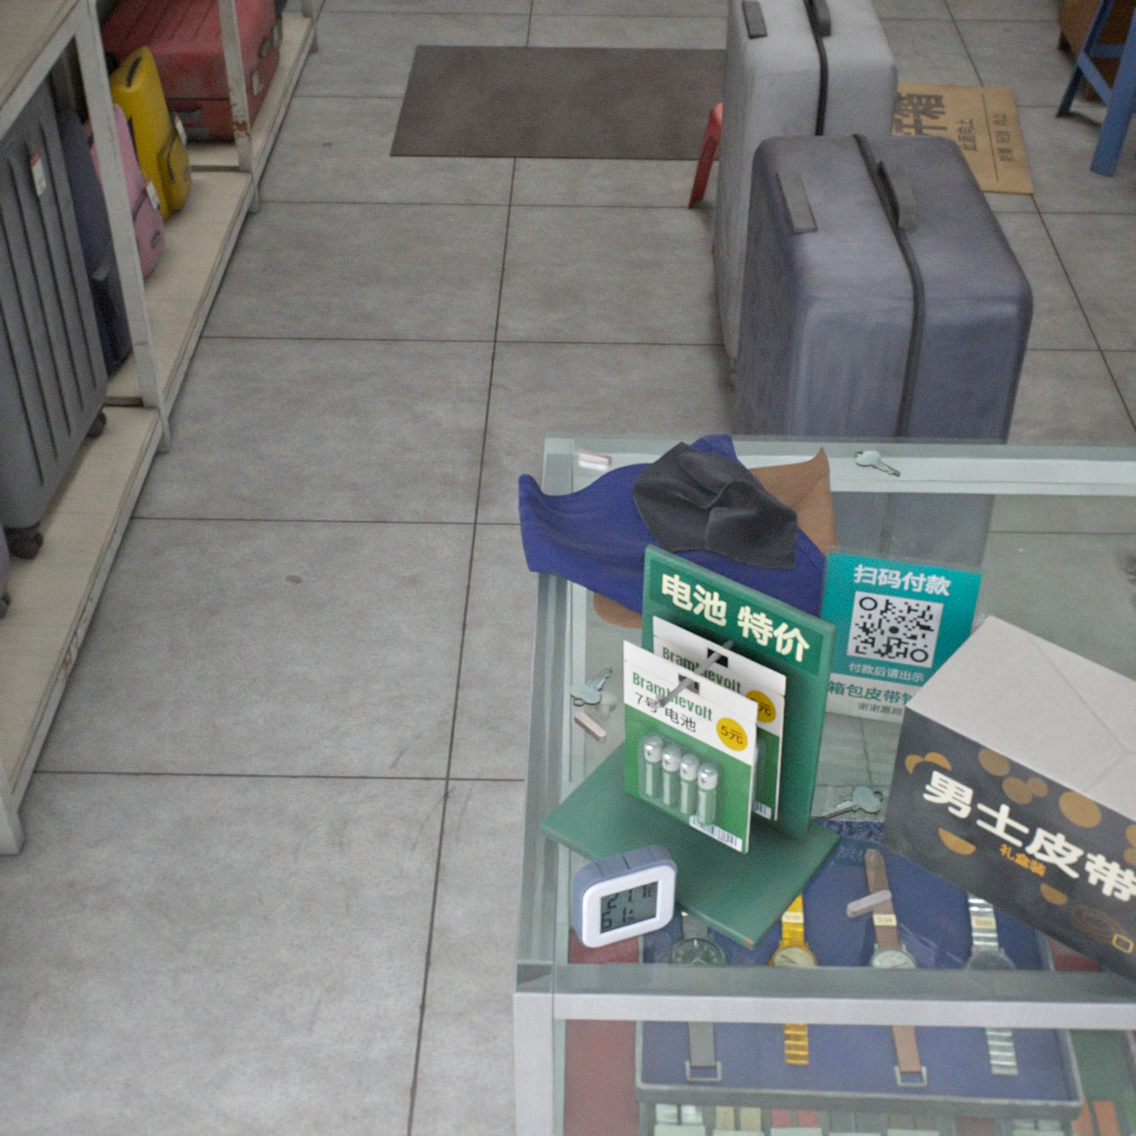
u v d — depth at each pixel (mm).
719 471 1256
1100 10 3991
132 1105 1932
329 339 3297
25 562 2571
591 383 3175
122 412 2905
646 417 3084
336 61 4431
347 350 3264
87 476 2752
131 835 2261
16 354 2397
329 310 3387
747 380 2403
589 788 1006
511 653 2561
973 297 1968
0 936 2124
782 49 2801
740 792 918
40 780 2341
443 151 3982
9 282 2372
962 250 2028
